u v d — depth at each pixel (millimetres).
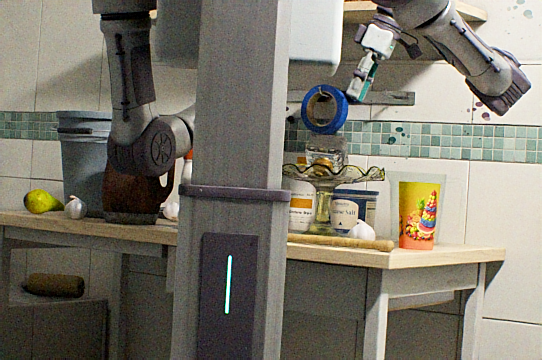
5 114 3275
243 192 1639
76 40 3110
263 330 1643
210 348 1644
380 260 1963
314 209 2568
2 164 3276
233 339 1643
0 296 2575
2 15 3294
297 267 2099
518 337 2341
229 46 1654
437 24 1891
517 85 2009
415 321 2485
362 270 2018
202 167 1659
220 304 1642
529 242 2333
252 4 1652
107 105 3035
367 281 2018
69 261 3106
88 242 2417
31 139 3220
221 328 1643
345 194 2435
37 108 3194
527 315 2331
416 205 2113
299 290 2095
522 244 2342
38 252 3178
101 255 3036
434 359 2455
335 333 2604
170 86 2908
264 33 1652
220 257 1641
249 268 1640
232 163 1656
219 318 1643
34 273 2989
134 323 2962
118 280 2911
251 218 1642
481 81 1987
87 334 2962
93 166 2566
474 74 1980
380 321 2000
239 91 1655
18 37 3250
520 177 2349
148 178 2393
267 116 1654
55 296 2967
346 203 2434
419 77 2493
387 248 1987
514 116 2359
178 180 2885
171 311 2890
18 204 3231
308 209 2559
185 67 1910
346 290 2037
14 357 2755
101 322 3003
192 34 1760
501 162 2377
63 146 2620
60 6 3152
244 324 1642
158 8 1767
